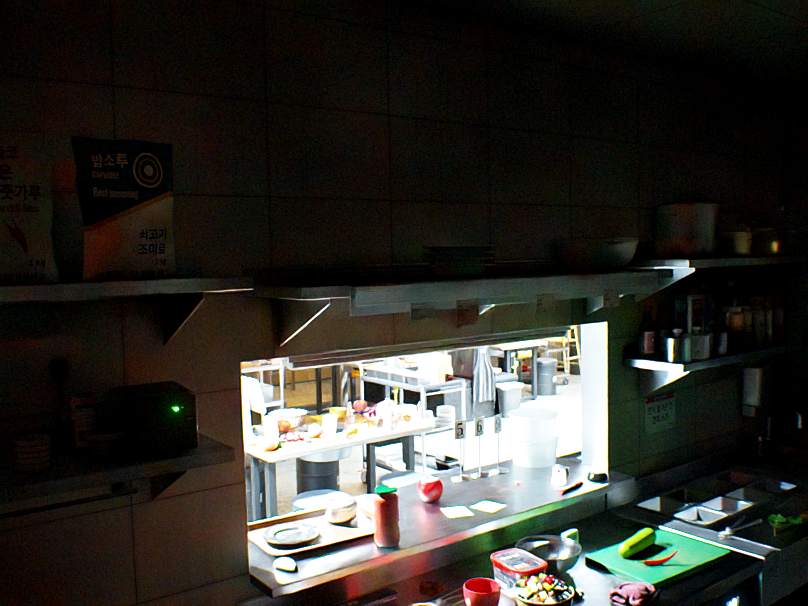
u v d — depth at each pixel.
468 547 2.505
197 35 1.917
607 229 2.906
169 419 1.652
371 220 2.256
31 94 1.691
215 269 1.970
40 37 1.697
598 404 2.973
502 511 2.507
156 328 1.883
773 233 3.253
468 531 2.357
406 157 2.324
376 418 5.305
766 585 2.467
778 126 3.662
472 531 2.367
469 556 2.509
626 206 2.971
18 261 1.432
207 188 1.949
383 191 2.278
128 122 1.823
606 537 2.655
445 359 5.844
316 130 2.134
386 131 2.276
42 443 1.528
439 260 2.194
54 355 1.742
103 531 1.821
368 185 2.245
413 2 2.319
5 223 1.418
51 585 1.752
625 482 2.821
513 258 2.611
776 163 3.661
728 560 2.423
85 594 1.799
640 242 3.032
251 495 5.210
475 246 2.178
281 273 2.015
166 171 1.618
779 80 3.494
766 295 3.639
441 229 2.416
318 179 2.143
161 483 1.818
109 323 1.814
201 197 1.940
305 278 1.919
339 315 2.201
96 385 1.800
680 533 2.678
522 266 2.323
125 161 1.558
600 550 2.489
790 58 3.082
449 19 2.406
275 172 2.063
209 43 1.937
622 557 2.426
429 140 2.375
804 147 3.614
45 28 1.703
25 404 1.707
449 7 2.380
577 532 2.544
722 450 3.447
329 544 2.219
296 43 2.086
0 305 1.670
